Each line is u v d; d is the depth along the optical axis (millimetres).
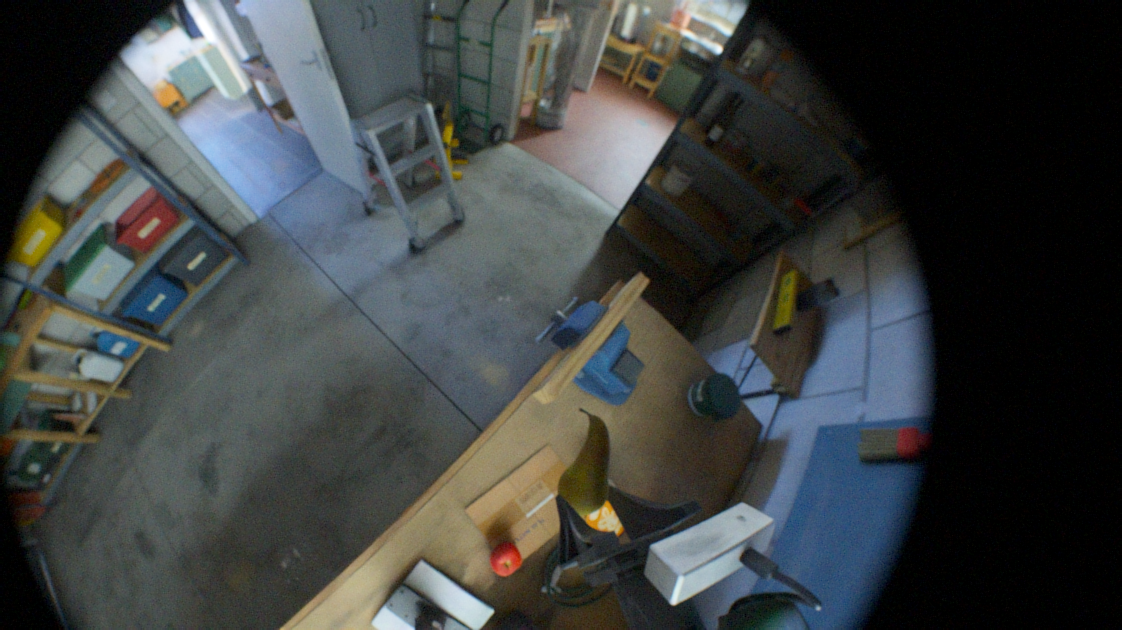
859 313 392
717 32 1546
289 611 1123
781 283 562
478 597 452
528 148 2016
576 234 1745
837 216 608
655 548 113
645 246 1586
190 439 1357
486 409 1426
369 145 1072
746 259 1145
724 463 513
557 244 1716
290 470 1331
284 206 1845
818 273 609
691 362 578
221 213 1552
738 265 1158
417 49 1317
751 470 493
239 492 1288
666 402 553
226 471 1316
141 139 839
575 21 1179
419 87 1589
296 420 1403
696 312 1502
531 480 508
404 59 1331
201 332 1552
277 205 1852
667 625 124
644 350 585
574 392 559
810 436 391
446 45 1536
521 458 524
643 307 615
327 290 1618
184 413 1400
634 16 1798
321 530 1252
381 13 987
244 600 1121
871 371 310
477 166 1933
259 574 1170
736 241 1141
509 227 1750
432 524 490
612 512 423
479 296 1601
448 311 1574
